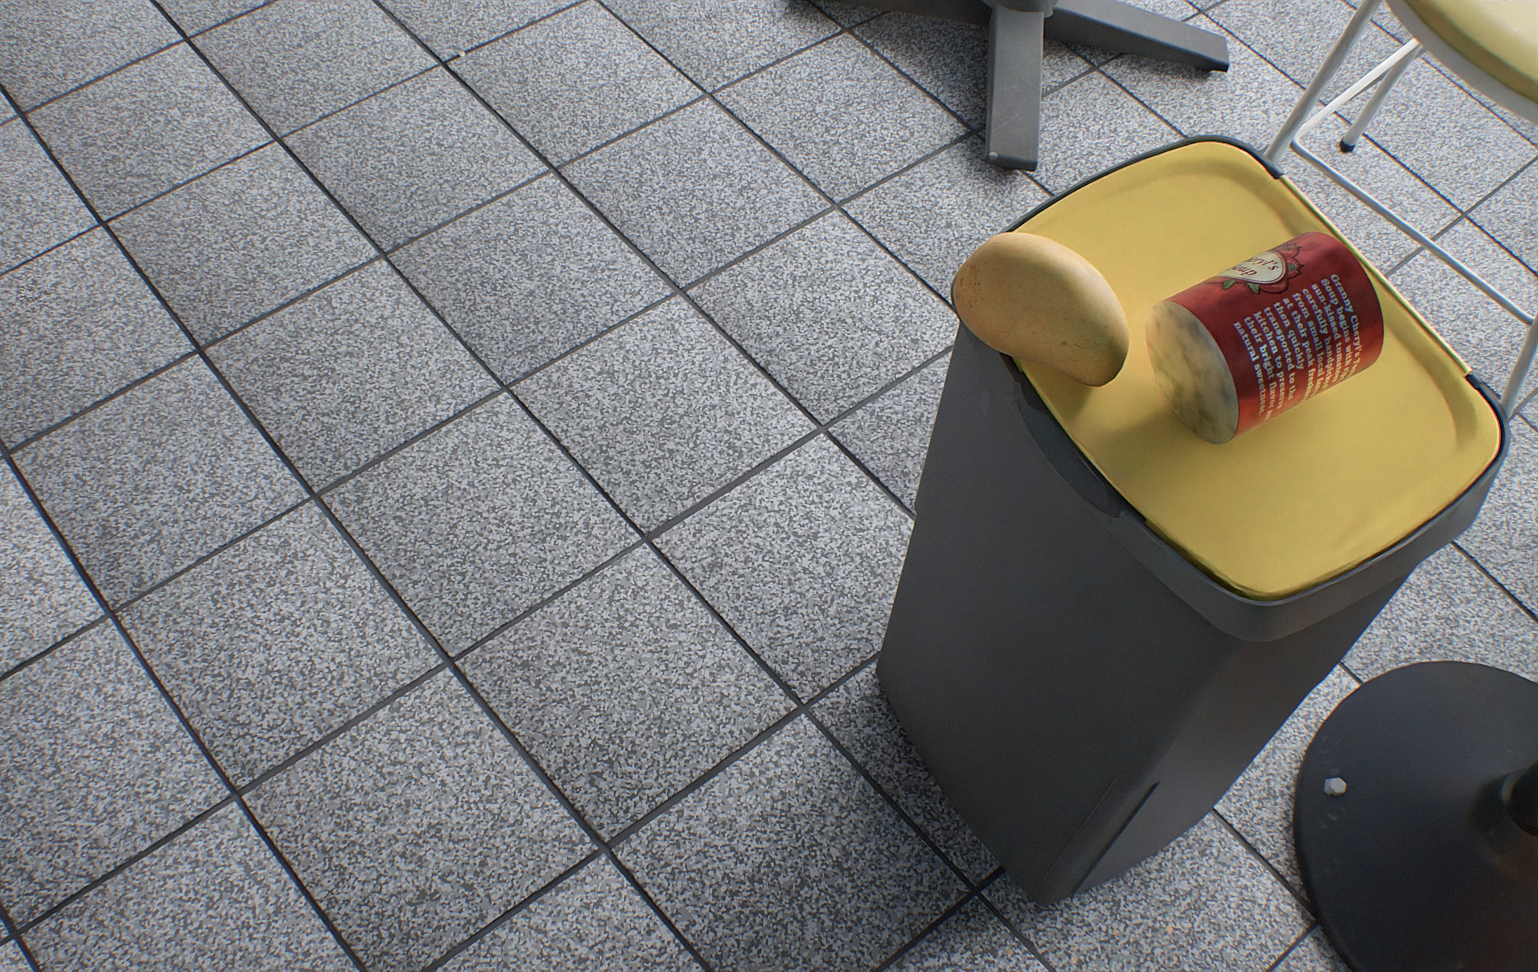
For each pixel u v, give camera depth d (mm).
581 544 1481
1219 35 1968
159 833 1279
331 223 1676
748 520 1514
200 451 1497
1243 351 931
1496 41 1317
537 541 1478
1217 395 952
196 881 1259
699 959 1271
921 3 1929
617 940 1271
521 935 1265
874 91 1875
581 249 1687
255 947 1234
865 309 1678
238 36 1833
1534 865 1312
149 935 1229
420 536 1469
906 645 1339
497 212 1706
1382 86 1804
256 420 1526
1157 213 1093
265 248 1648
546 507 1500
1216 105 1930
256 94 1779
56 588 1397
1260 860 1364
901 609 1331
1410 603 1533
